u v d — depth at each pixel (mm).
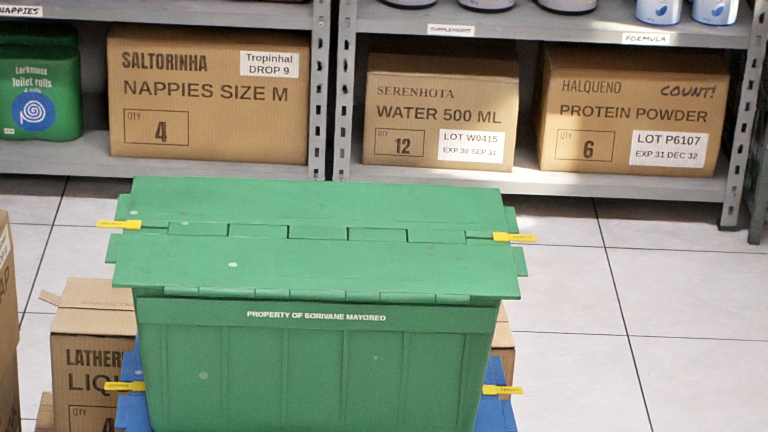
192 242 2543
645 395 3545
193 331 2482
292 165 4142
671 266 4029
